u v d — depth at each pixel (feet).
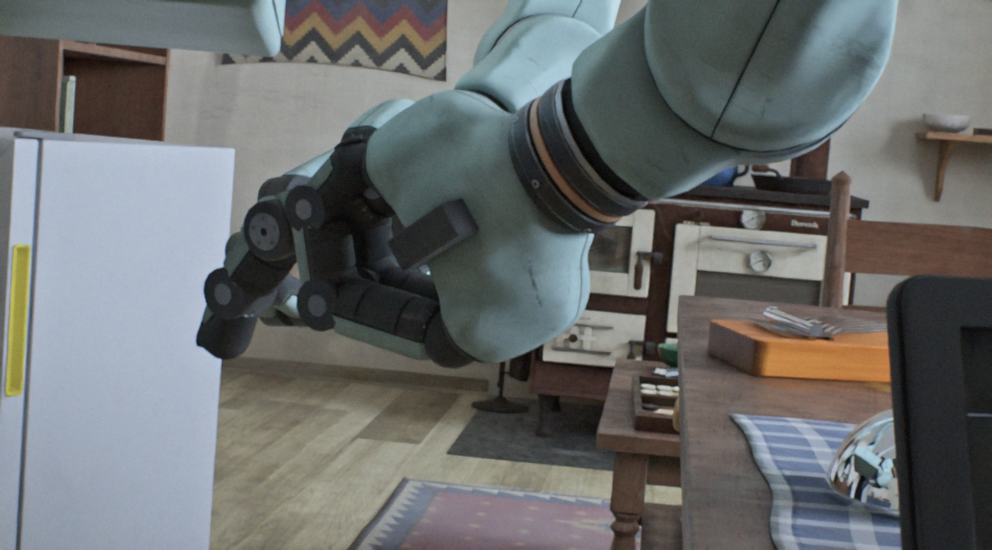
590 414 17.209
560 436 15.813
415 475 13.616
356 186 2.175
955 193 17.273
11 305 6.838
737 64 1.817
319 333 18.173
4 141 6.795
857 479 2.448
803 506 2.430
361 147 2.173
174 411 7.865
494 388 17.993
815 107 1.810
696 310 5.269
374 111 3.280
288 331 18.212
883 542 2.245
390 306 2.166
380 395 17.458
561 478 13.958
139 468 7.686
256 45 2.946
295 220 2.216
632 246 15.295
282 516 11.873
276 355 18.250
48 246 7.000
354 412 16.323
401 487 13.061
